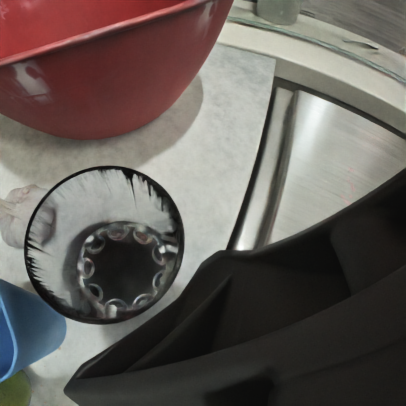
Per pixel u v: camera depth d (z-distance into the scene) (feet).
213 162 0.691
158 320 0.230
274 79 0.881
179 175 0.708
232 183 0.651
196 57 0.432
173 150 0.743
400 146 0.523
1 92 0.434
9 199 0.667
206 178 0.680
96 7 0.845
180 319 0.235
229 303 0.178
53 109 0.489
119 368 0.184
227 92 0.768
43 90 0.417
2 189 0.883
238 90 0.759
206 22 0.334
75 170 0.819
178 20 0.303
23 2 0.776
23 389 0.503
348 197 0.559
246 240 0.708
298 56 0.741
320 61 0.701
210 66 0.836
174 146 0.748
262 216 0.716
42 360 0.622
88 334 0.617
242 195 0.631
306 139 0.667
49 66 0.352
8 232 0.656
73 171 0.819
